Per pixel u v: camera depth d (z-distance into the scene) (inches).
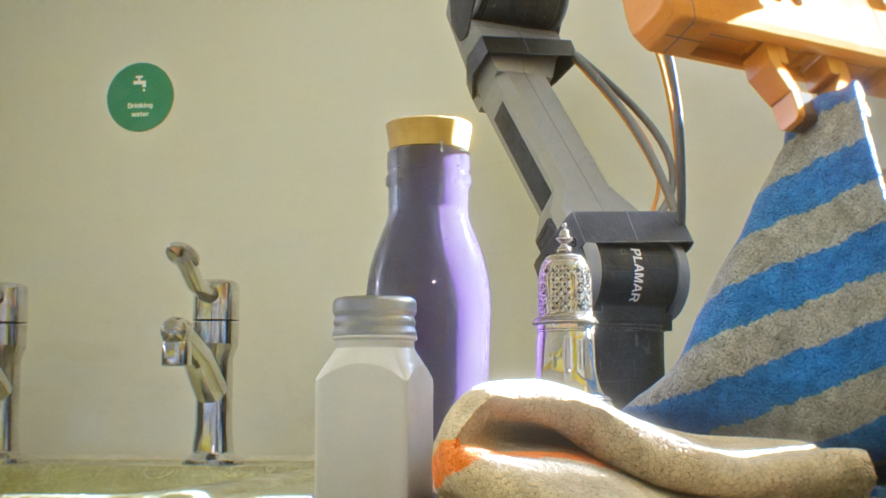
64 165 50.32
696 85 46.85
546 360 29.49
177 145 49.69
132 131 50.05
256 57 49.63
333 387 25.01
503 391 22.71
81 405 49.00
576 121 47.37
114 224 49.70
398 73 48.66
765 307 29.68
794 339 29.33
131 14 50.66
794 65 32.00
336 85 48.99
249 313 48.42
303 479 34.05
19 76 51.09
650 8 29.87
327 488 24.80
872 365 28.27
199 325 42.75
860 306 28.74
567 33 47.83
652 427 23.39
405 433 24.57
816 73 31.70
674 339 45.86
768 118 46.30
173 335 39.46
